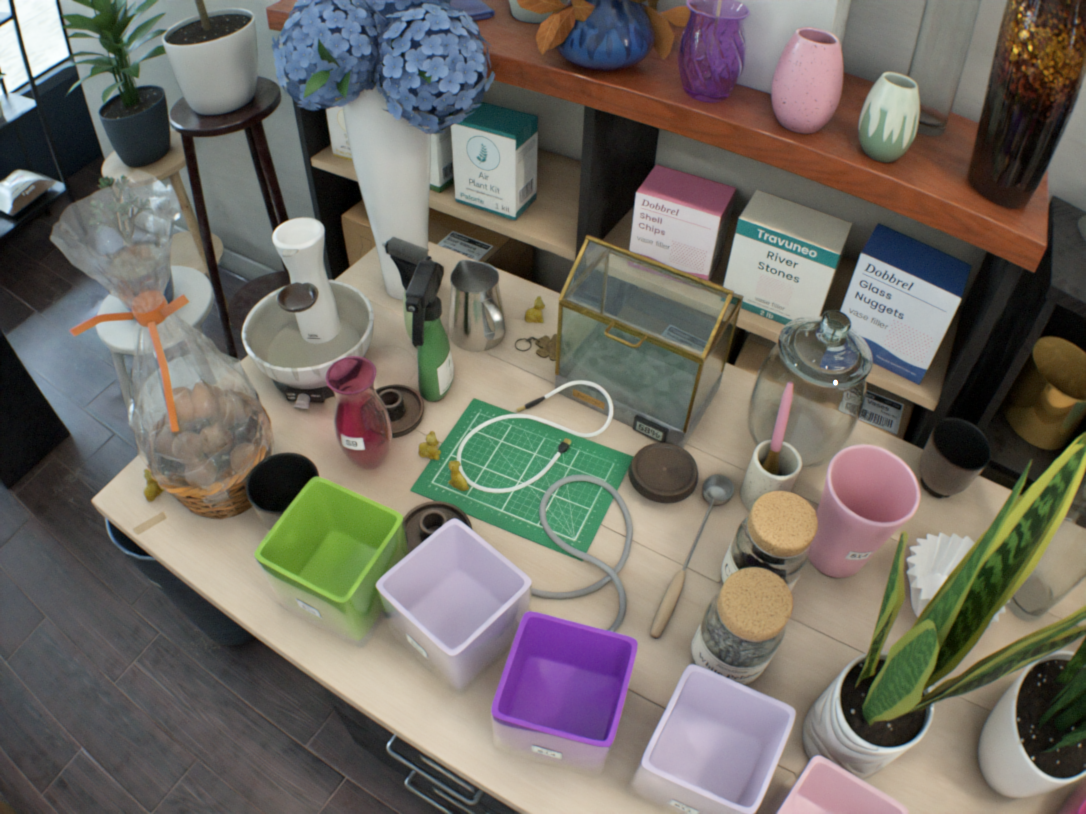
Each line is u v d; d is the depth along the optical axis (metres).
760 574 0.766
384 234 1.153
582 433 1.070
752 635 0.730
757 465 0.934
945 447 1.008
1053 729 0.648
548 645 0.820
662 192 1.133
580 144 1.419
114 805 1.369
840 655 0.852
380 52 0.893
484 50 1.068
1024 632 0.852
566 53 0.993
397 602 0.788
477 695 0.831
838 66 0.844
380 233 1.155
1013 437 1.090
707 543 0.959
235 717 1.527
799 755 0.775
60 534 1.813
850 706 0.706
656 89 0.988
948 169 0.883
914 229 1.154
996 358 1.069
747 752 0.768
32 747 1.430
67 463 1.965
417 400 1.105
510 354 1.177
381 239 1.166
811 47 0.832
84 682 1.553
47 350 2.260
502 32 1.114
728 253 1.262
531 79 1.057
